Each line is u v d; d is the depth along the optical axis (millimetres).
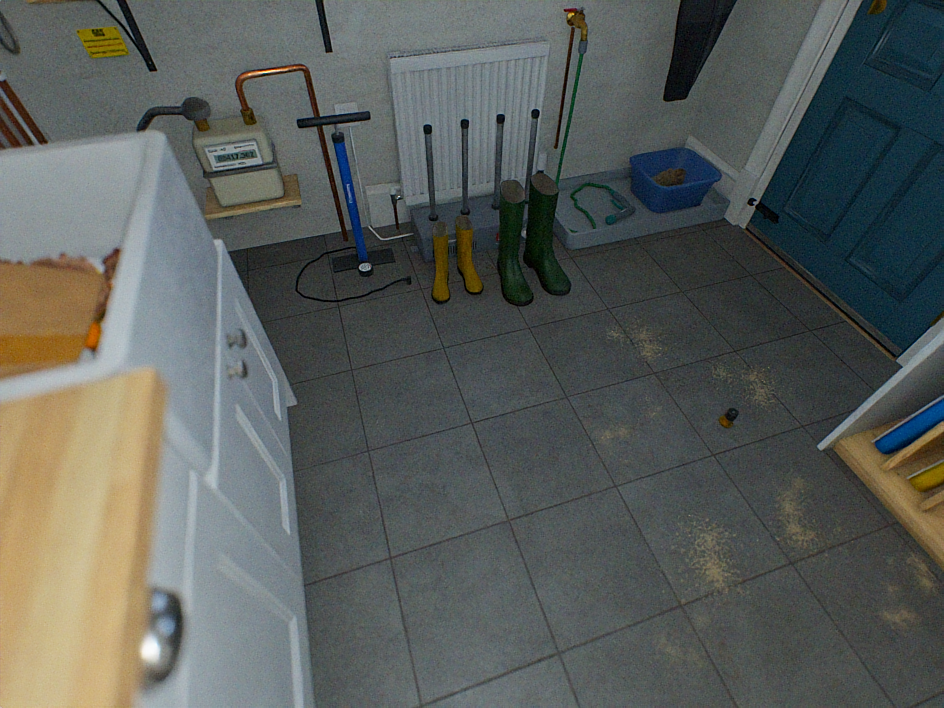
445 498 1369
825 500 1367
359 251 1989
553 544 1286
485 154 2021
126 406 476
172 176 851
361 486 1392
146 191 746
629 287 1946
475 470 1425
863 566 1251
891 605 1192
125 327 559
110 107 1591
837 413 1556
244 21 1535
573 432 1509
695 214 2166
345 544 1285
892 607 1189
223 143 1608
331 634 1149
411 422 1532
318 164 1937
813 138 1797
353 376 1651
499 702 1064
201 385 752
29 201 876
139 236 672
